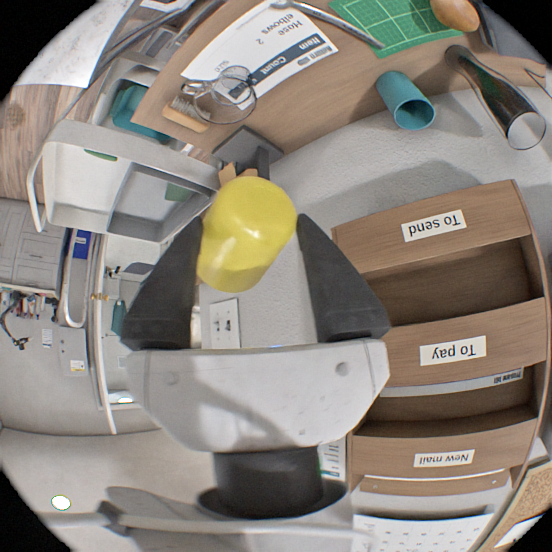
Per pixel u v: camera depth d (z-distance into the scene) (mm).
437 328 210
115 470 1005
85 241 1676
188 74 215
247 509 56
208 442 74
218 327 548
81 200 446
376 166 332
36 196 976
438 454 174
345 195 367
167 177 415
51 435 929
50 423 998
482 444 140
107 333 3702
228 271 183
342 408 89
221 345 532
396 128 307
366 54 197
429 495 191
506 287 191
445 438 175
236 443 76
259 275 205
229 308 523
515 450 102
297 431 81
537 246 130
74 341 1467
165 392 83
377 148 331
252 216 150
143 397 80
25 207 923
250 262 174
